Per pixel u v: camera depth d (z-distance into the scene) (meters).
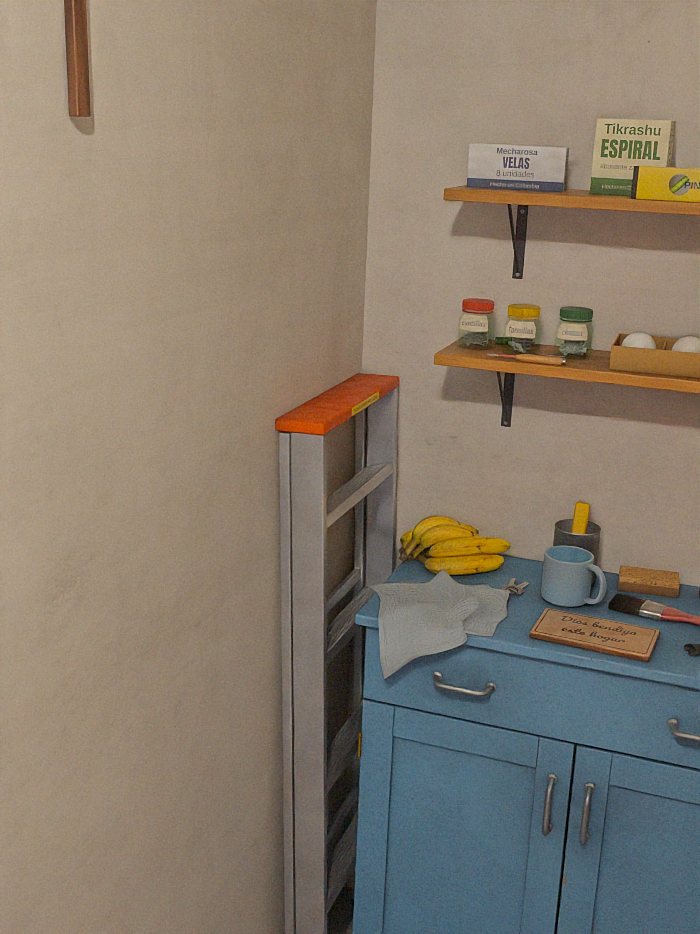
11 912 1.378
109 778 1.563
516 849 2.041
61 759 1.439
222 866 1.988
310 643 2.031
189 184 1.551
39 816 1.409
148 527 1.572
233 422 1.786
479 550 2.187
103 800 1.556
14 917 1.386
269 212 1.807
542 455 2.247
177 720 1.740
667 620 2.018
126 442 1.485
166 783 1.734
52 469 1.334
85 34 1.251
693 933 1.962
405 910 2.161
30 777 1.378
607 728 1.911
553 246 2.134
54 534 1.356
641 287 2.098
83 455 1.393
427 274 2.233
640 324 2.116
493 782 2.022
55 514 1.353
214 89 1.582
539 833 2.008
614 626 1.966
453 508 2.343
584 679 1.902
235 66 1.631
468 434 2.290
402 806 2.102
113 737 1.559
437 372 2.279
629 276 2.100
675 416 2.137
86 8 1.275
